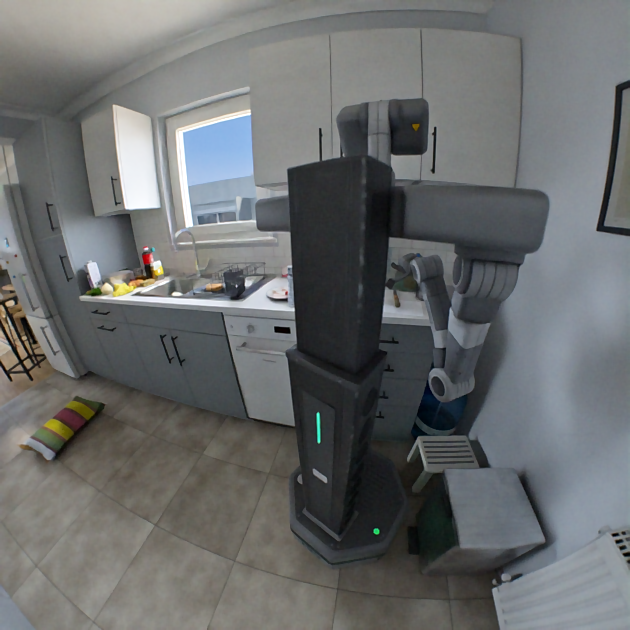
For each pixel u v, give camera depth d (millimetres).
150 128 1266
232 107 1210
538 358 673
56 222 1076
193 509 881
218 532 797
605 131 346
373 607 540
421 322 851
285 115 880
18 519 591
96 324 1359
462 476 643
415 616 493
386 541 617
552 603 262
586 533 319
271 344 1073
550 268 633
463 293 383
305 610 542
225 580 620
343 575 655
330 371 363
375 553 606
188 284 1564
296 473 888
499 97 665
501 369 905
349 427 380
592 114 369
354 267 289
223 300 1077
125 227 1582
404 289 1141
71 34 630
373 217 275
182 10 737
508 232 223
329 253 306
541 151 609
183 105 1191
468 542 451
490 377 990
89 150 1105
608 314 405
